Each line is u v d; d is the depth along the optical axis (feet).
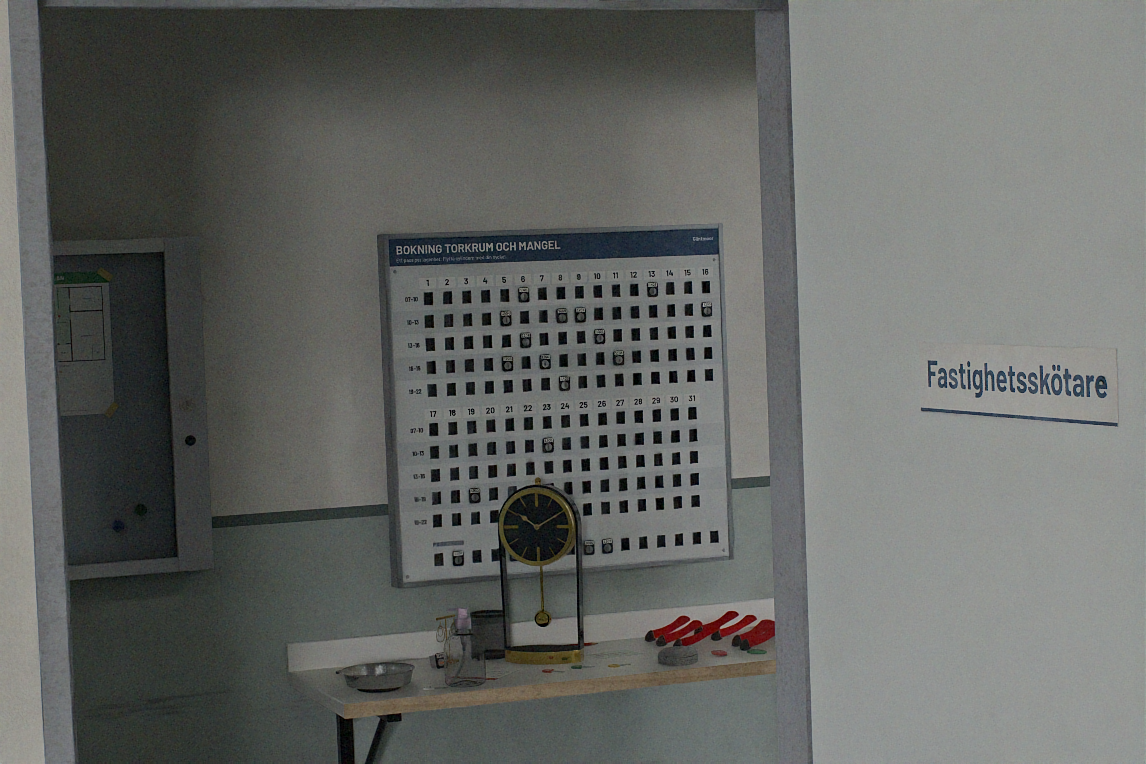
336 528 17.258
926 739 8.764
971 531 8.410
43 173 8.491
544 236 17.591
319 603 17.233
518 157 17.654
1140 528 7.512
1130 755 7.623
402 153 17.336
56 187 16.463
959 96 8.328
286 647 17.128
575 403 17.725
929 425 8.628
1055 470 7.920
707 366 18.095
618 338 17.905
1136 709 7.581
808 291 9.396
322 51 17.098
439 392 17.346
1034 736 8.117
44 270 8.505
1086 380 7.722
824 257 9.265
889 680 8.986
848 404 9.157
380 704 15.860
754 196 18.347
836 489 9.278
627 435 17.882
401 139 17.330
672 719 18.256
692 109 18.137
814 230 9.326
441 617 17.258
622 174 17.953
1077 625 7.852
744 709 18.469
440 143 17.436
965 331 8.376
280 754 17.169
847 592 9.243
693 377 18.096
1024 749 8.177
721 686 18.392
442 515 17.387
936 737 8.699
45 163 8.495
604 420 17.862
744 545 18.419
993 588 8.301
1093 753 7.808
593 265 17.737
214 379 16.904
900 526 8.852
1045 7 7.827
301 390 17.132
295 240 17.077
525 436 17.594
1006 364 8.141
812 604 9.506
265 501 17.066
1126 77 7.450
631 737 18.140
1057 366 7.866
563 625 17.856
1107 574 7.685
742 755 18.477
